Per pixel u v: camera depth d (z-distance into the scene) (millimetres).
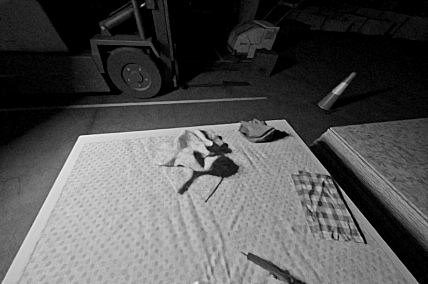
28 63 1245
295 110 1861
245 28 2675
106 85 1528
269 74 2445
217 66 2602
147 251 406
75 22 1440
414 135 1051
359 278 404
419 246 681
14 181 991
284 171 621
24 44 1210
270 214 499
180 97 1842
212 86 2100
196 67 2376
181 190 529
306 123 1697
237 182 568
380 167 823
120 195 500
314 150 1169
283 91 2177
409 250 713
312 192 561
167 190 525
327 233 471
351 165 924
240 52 2783
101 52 1327
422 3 16413
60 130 1323
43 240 403
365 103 2138
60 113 1470
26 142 1207
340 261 426
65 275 362
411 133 1064
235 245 432
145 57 1380
